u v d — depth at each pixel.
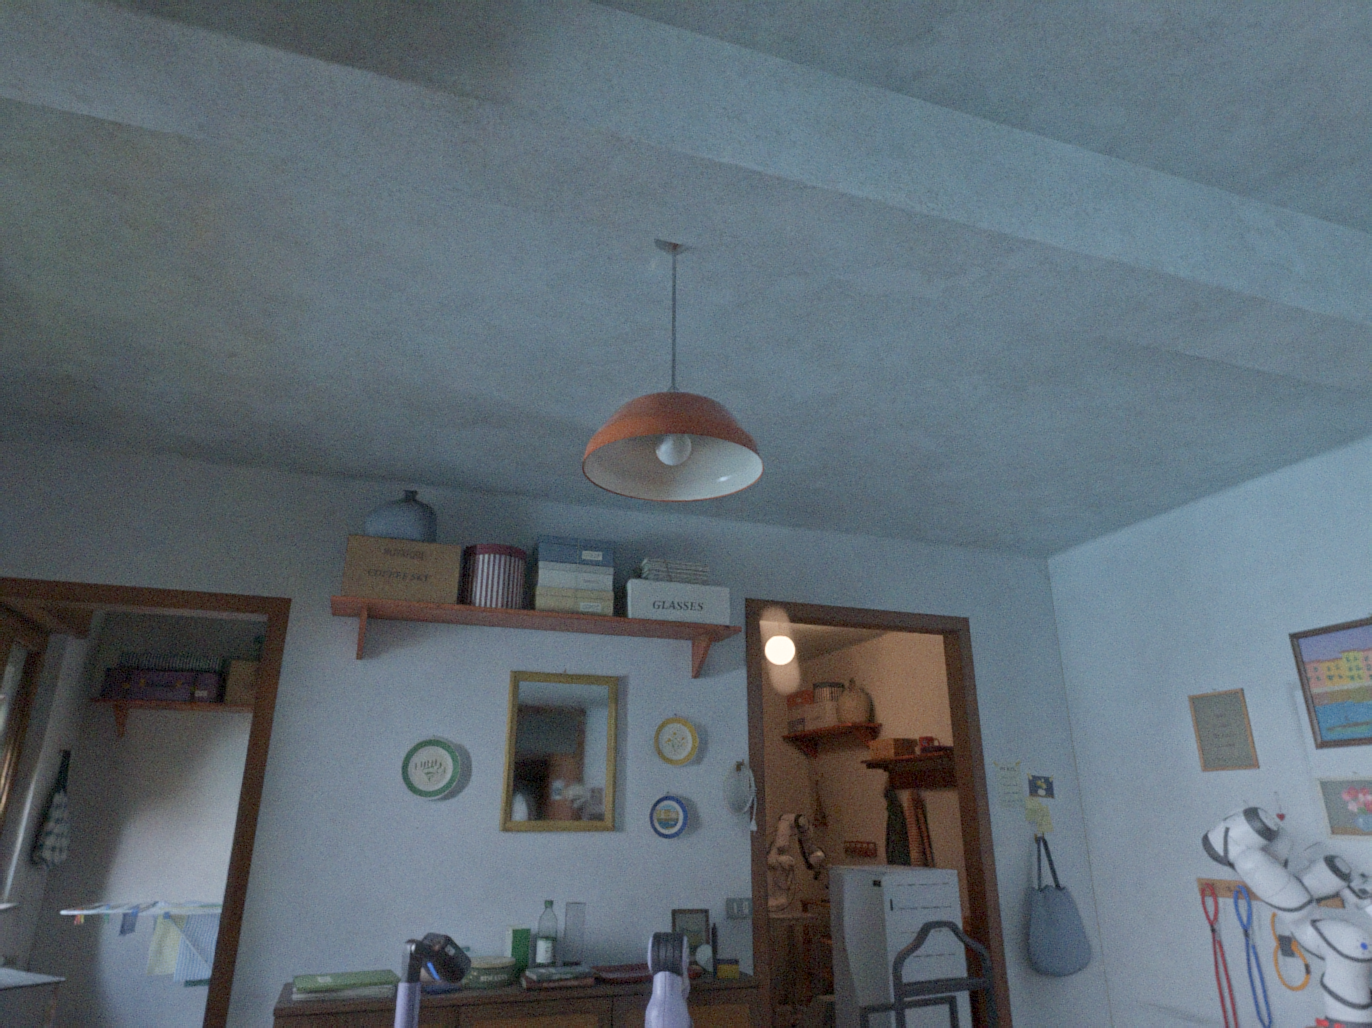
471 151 1.492
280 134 1.456
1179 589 3.936
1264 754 3.479
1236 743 3.591
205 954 4.701
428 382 2.863
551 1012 2.868
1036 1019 3.898
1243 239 1.942
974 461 3.481
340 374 2.813
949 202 1.665
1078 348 2.643
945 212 1.653
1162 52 1.622
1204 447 3.343
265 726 3.252
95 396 2.966
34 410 3.070
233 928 3.025
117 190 1.989
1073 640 4.502
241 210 2.053
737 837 3.712
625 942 3.435
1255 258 1.935
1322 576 3.342
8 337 2.602
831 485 3.737
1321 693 3.285
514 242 2.164
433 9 1.407
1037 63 1.646
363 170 1.537
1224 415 3.077
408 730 3.417
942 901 3.815
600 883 3.473
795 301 2.407
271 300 2.411
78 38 1.278
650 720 3.747
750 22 1.563
